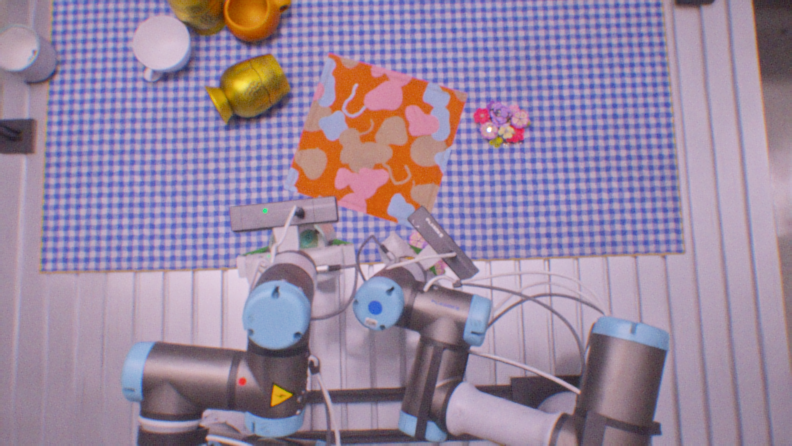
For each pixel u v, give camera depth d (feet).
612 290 3.540
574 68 3.702
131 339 3.519
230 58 3.721
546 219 3.590
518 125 3.578
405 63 3.712
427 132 3.654
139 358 2.069
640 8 3.747
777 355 3.490
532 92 3.685
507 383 3.478
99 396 3.481
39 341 3.521
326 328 3.521
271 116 3.660
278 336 1.949
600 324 2.158
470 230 3.584
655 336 2.068
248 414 2.084
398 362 3.496
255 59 3.450
